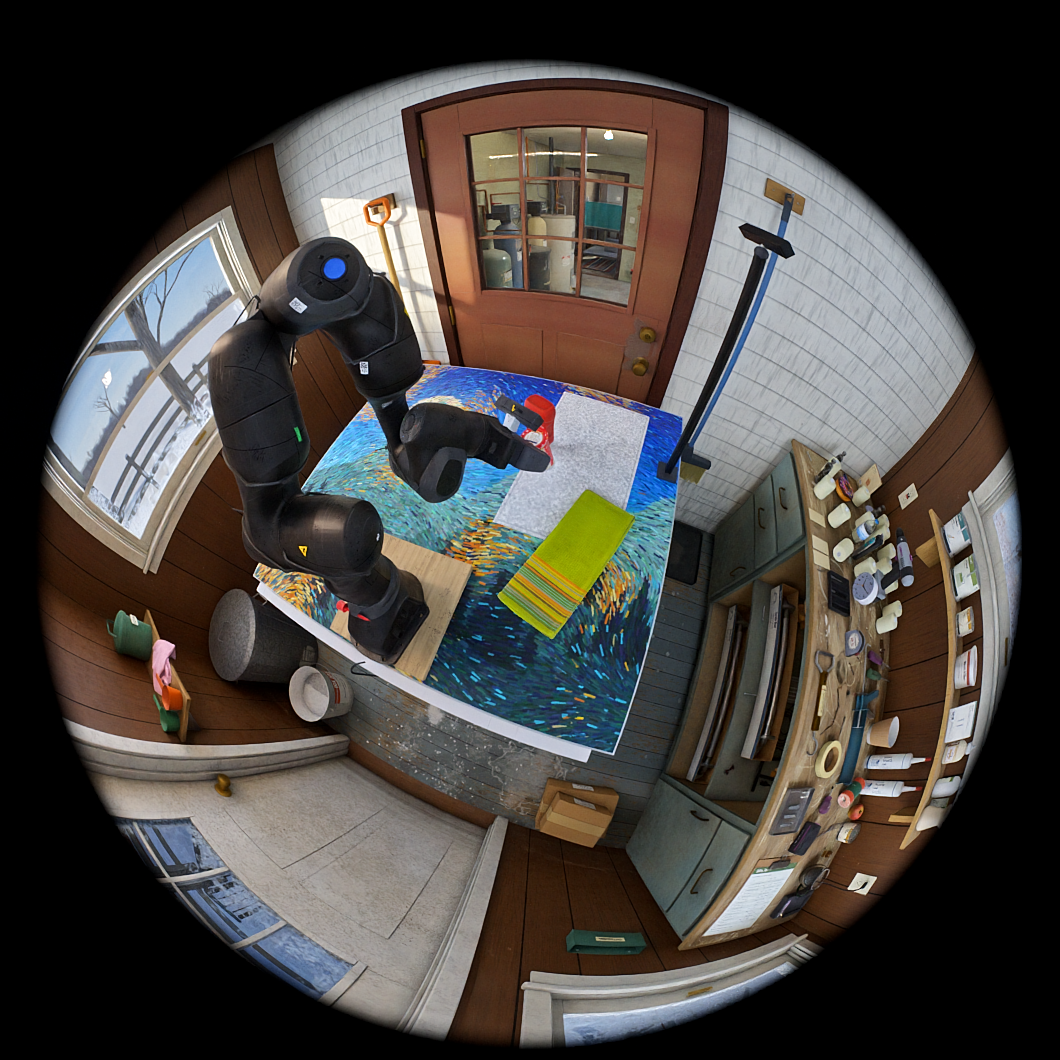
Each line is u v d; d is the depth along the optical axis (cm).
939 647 25.8
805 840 30.5
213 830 22.3
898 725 31.9
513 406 58.3
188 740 40.0
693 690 125.4
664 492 78.7
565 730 56.8
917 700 28.8
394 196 48.4
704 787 93.3
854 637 52.7
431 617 65.4
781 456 100.7
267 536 30.7
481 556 72.7
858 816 25.6
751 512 118.3
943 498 30.4
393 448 54.1
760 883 29.5
